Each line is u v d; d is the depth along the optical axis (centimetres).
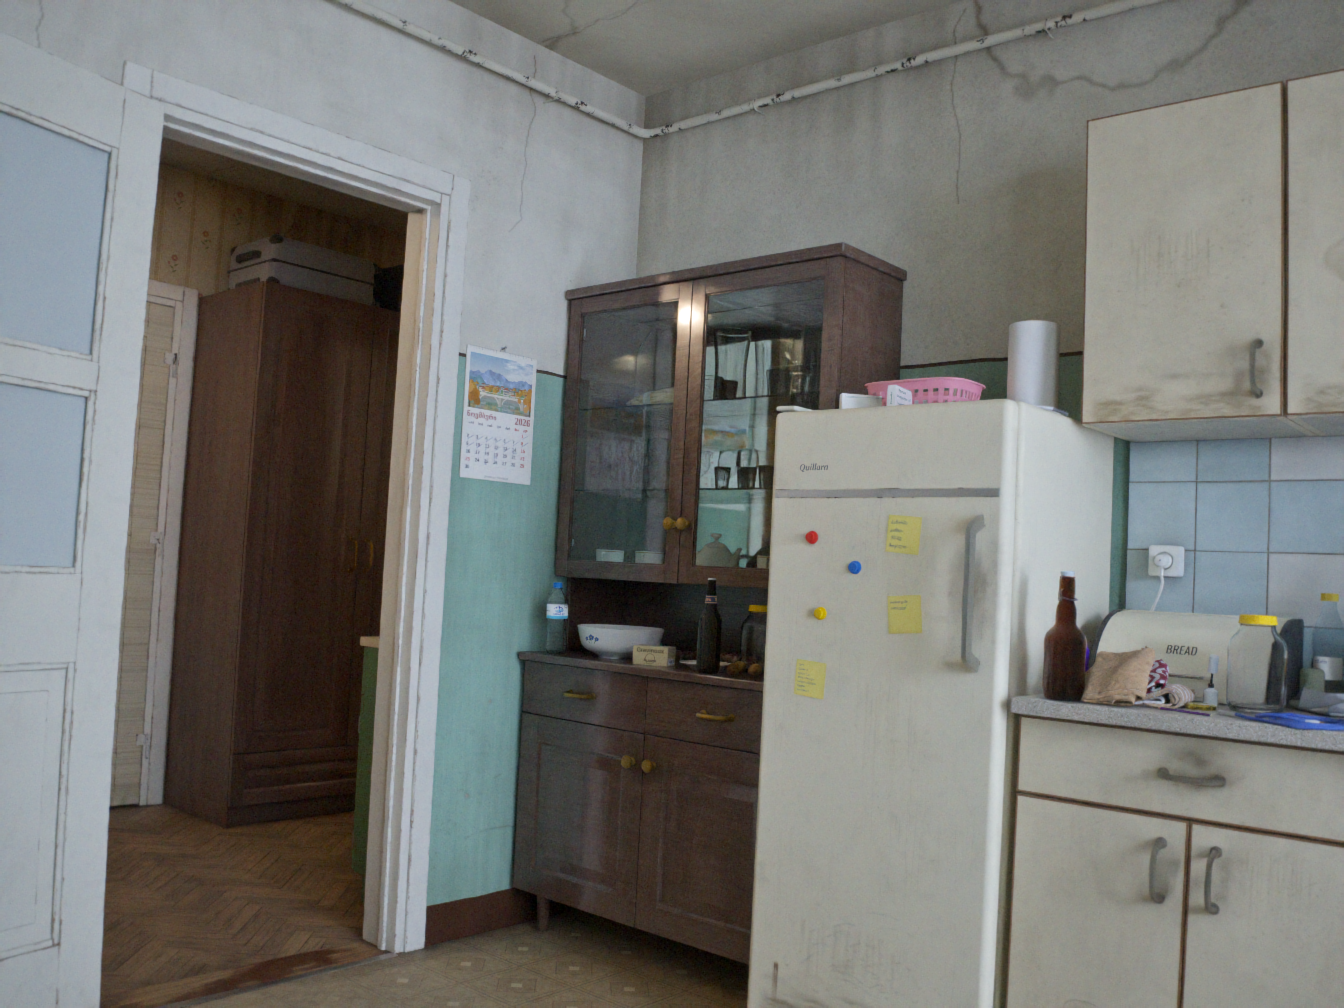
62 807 231.8
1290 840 185.5
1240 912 189.6
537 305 341.9
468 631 322.8
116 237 240.4
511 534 334.6
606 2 313.9
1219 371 222.6
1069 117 279.6
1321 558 234.5
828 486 246.7
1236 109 223.7
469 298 322.9
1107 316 238.4
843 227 321.6
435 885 313.9
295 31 281.4
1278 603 239.4
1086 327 241.3
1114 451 266.5
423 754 309.8
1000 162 291.1
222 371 457.0
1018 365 255.7
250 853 395.9
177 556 467.9
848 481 243.4
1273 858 187.0
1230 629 224.8
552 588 346.6
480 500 326.0
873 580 237.6
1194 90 259.7
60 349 229.8
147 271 247.8
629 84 367.8
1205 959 192.6
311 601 455.1
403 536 312.8
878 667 235.2
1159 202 232.8
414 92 308.4
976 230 294.3
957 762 222.0
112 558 241.6
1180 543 253.9
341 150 290.4
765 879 249.4
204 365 467.7
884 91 315.8
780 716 250.2
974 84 297.6
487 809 327.7
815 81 331.7
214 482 454.2
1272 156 218.6
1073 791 210.4
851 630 240.1
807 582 248.3
